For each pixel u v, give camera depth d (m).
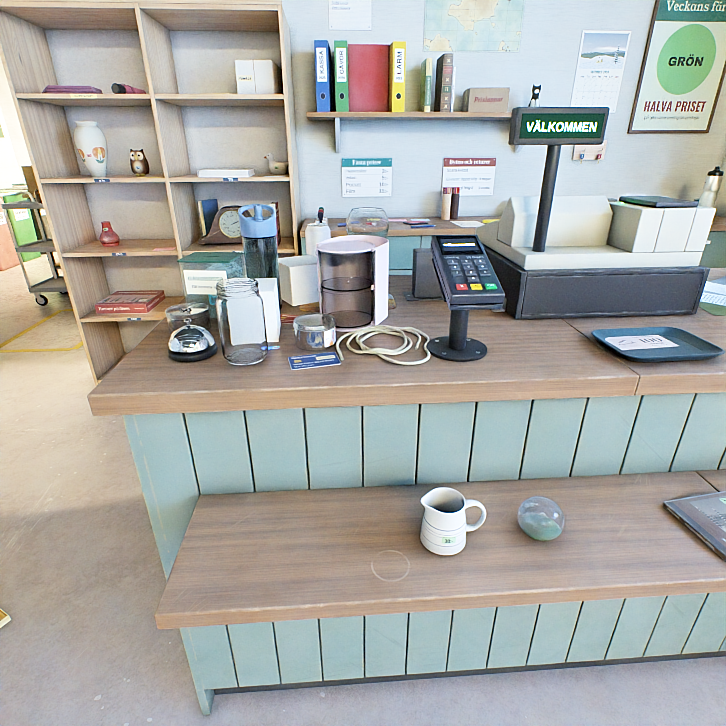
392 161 2.556
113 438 2.219
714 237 2.407
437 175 2.604
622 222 0.992
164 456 0.801
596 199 1.033
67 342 3.340
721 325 0.956
